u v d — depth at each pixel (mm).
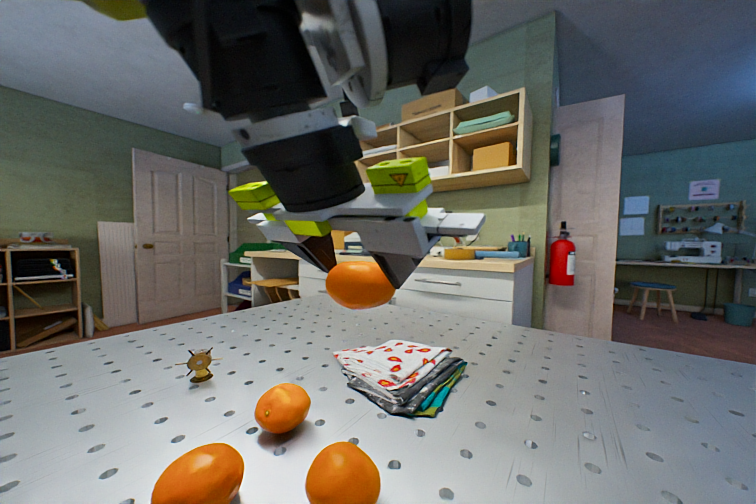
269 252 1542
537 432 297
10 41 1463
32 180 2005
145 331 619
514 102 1150
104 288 2281
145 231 2361
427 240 154
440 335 615
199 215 2765
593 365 463
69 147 2146
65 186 2137
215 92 120
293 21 116
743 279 2787
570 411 335
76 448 269
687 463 256
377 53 118
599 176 1420
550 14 1252
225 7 93
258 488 227
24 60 1616
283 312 797
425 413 324
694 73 1689
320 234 167
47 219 2070
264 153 134
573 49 1489
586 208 1451
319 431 296
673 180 3049
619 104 1369
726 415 329
